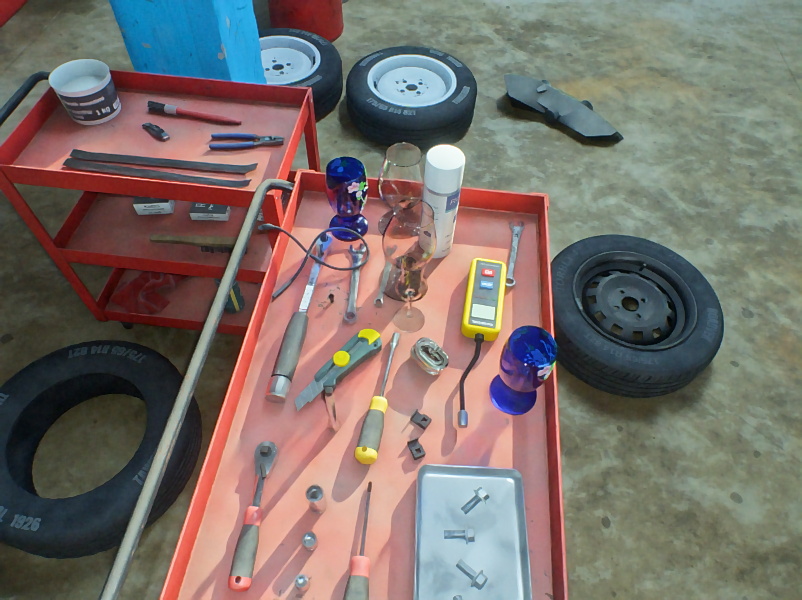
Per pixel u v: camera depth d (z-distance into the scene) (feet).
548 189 7.650
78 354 5.304
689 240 7.173
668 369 5.410
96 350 5.337
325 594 2.389
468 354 3.100
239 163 4.441
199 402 5.672
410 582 2.425
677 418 5.722
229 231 5.268
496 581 2.430
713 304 5.870
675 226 7.311
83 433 5.448
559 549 2.406
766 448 5.561
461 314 3.256
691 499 5.245
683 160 8.088
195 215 5.288
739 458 5.492
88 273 6.586
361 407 2.897
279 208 4.200
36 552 4.534
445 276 3.417
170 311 5.843
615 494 5.252
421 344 2.973
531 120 8.531
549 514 2.608
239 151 4.525
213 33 5.112
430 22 10.120
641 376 5.417
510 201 3.680
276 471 2.690
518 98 8.306
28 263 6.646
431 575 2.436
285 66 8.430
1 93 8.541
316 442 2.780
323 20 9.242
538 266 3.484
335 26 9.507
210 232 5.254
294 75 8.206
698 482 5.341
